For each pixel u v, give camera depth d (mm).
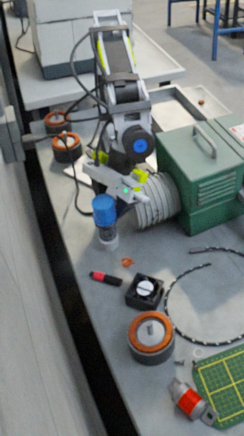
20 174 1425
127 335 631
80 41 799
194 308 746
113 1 1502
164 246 877
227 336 699
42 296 730
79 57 1527
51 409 327
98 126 1256
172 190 888
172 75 1687
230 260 863
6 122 778
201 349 669
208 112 1419
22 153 829
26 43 1805
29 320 423
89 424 647
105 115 960
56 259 1756
